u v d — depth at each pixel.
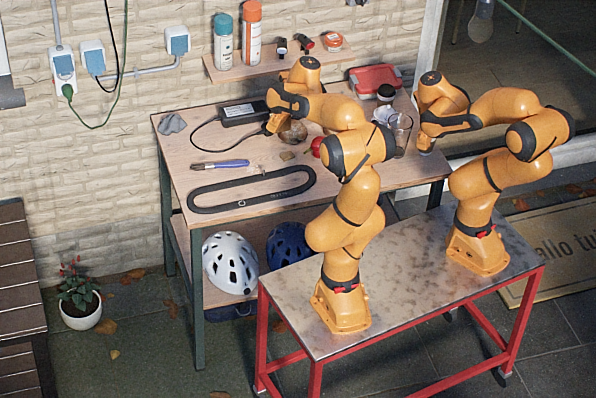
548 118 3.140
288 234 4.059
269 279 3.595
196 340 4.064
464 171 3.396
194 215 3.601
